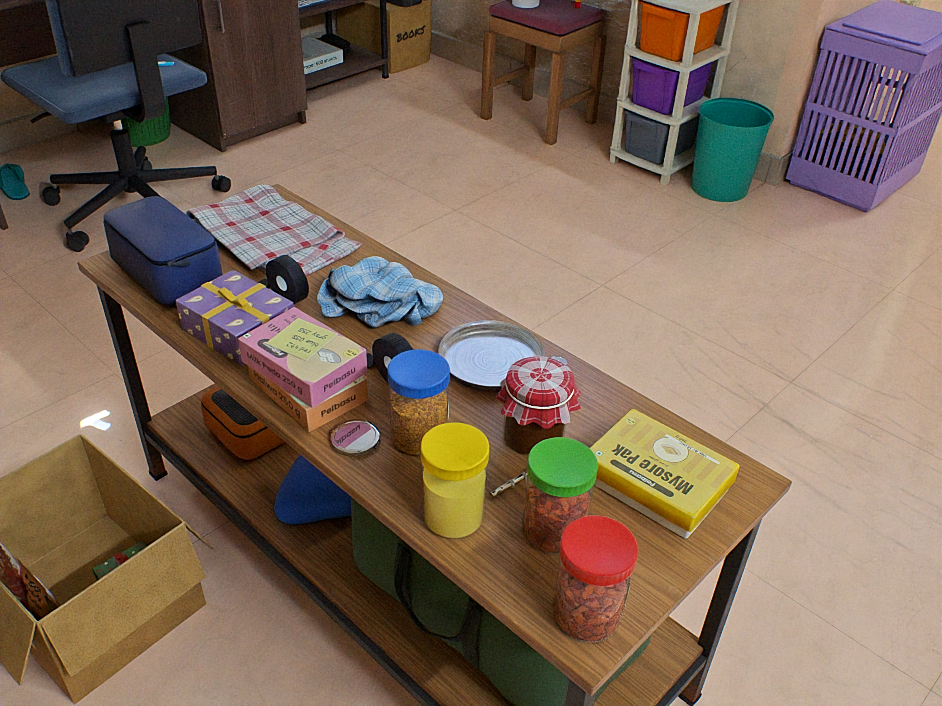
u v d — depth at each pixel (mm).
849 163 2929
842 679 1621
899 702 1588
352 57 3754
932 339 2435
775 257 2747
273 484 1740
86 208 2682
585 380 1395
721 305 2539
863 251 2786
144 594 1532
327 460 1246
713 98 3078
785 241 2823
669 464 1184
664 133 3014
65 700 1556
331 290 1522
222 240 1652
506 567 1108
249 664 1618
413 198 2988
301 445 1268
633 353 2357
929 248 2809
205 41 2963
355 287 1471
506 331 1482
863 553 1849
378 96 3651
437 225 2853
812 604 1747
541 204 2975
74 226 2799
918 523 1917
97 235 2760
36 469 1686
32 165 3113
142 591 1528
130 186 2798
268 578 1767
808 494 1976
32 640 1520
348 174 3112
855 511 1940
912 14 2856
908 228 2904
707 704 1577
